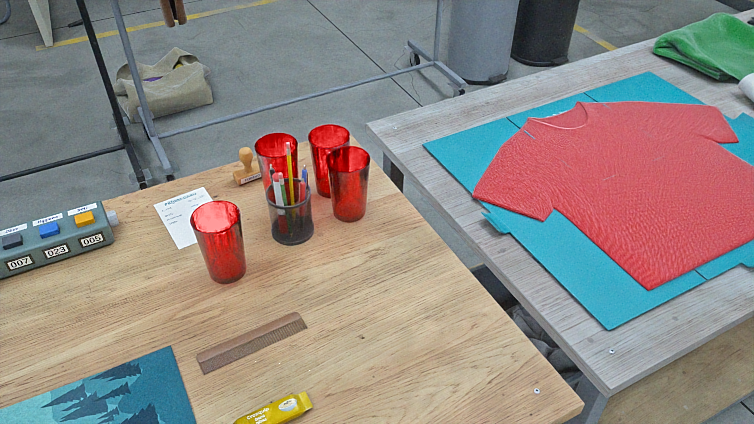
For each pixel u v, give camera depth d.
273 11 3.895
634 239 1.135
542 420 0.877
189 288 1.058
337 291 1.054
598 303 1.028
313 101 3.105
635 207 1.201
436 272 1.088
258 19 3.808
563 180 1.263
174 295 1.046
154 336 0.983
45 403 0.891
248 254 1.119
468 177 1.276
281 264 1.101
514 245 1.139
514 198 1.219
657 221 1.172
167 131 2.904
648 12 3.904
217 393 0.907
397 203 1.225
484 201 1.217
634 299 1.034
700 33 1.692
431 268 1.095
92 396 0.900
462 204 1.224
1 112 3.020
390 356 0.956
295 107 3.063
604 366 0.944
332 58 3.440
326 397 0.903
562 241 1.137
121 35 2.315
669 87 1.548
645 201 1.215
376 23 3.772
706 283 1.071
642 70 1.626
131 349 0.964
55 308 1.025
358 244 1.139
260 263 1.102
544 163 1.305
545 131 1.395
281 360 0.950
